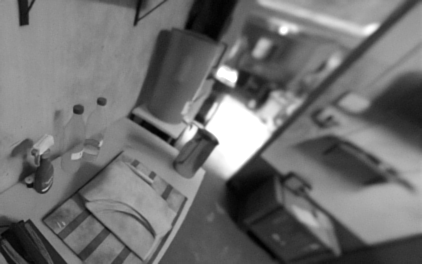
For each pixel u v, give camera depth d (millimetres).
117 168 582
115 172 569
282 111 2436
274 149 953
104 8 372
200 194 1478
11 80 380
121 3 387
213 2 539
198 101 1087
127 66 646
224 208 1359
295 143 778
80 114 501
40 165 548
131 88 801
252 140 2153
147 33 570
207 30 819
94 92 622
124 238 503
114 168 585
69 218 566
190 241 1200
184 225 1292
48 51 383
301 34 1887
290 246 773
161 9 508
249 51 3331
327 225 590
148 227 504
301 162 776
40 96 472
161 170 700
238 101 3338
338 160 532
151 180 630
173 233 526
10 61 344
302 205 747
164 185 636
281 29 2269
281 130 844
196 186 643
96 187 561
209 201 1422
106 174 577
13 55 337
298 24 1383
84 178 677
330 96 468
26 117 492
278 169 974
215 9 558
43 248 481
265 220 933
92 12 363
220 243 1151
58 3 299
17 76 382
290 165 866
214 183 1558
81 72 507
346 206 535
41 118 535
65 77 481
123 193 539
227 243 1140
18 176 654
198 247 1160
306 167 750
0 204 614
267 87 3221
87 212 577
